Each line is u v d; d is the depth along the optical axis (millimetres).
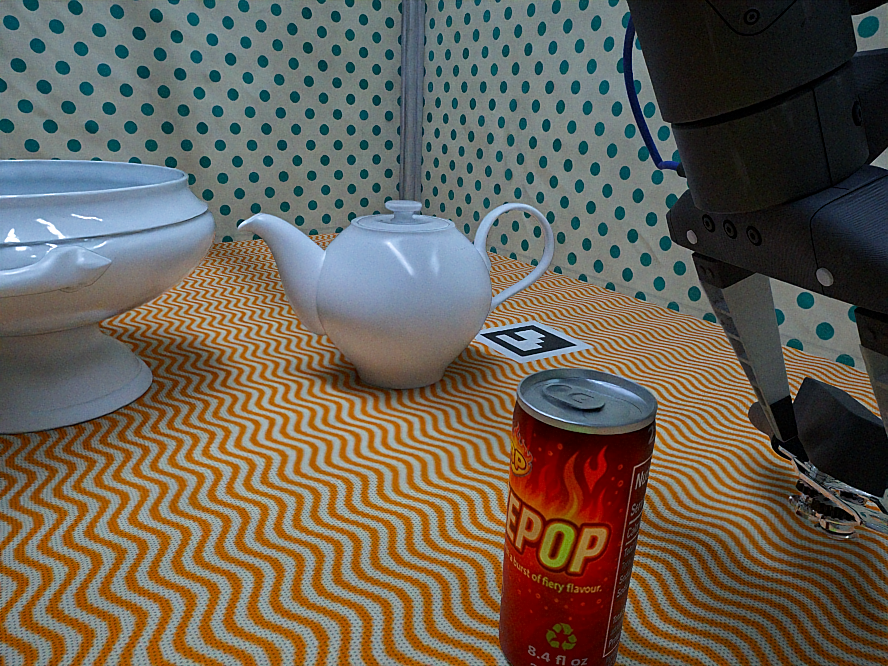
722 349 657
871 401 549
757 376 280
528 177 956
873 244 171
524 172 961
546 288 855
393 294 474
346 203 1155
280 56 1017
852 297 182
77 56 870
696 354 641
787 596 321
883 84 199
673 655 284
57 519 358
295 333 656
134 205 414
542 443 233
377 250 484
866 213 177
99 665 268
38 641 278
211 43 957
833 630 301
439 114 1114
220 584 315
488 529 364
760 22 172
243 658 274
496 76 978
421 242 489
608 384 267
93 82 889
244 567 327
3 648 274
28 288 349
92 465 411
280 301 757
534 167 942
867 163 207
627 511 239
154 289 439
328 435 459
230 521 362
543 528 242
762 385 282
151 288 434
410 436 462
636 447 230
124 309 439
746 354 278
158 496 382
